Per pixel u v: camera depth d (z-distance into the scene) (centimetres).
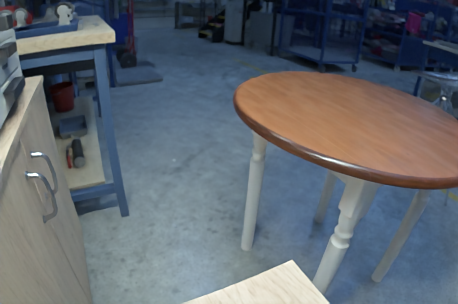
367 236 135.2
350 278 112.6
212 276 112.5
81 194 121.7
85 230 127.6
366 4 415.1
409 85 446.1
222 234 134.0
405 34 498.5
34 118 68.2
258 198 110.5
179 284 107.7
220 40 643.0
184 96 299.3
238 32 609.0
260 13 541.2
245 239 122.2
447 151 59.2
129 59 382.7
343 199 63.3
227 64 443.1
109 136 115.3
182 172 177.1
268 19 523.8
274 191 165.7
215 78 366.6
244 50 568.4
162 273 111.6
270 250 126.6
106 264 112.1
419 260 119.7
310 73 112.1
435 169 51.3
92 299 96.3
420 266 116.3
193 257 120.6
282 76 103.6
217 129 233.2
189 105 276.9
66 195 99.5
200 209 148.6
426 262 118.2
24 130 56.4
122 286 103.7
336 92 91.5
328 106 78.3
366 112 77.0
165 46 574.7
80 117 181.1
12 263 33.8
